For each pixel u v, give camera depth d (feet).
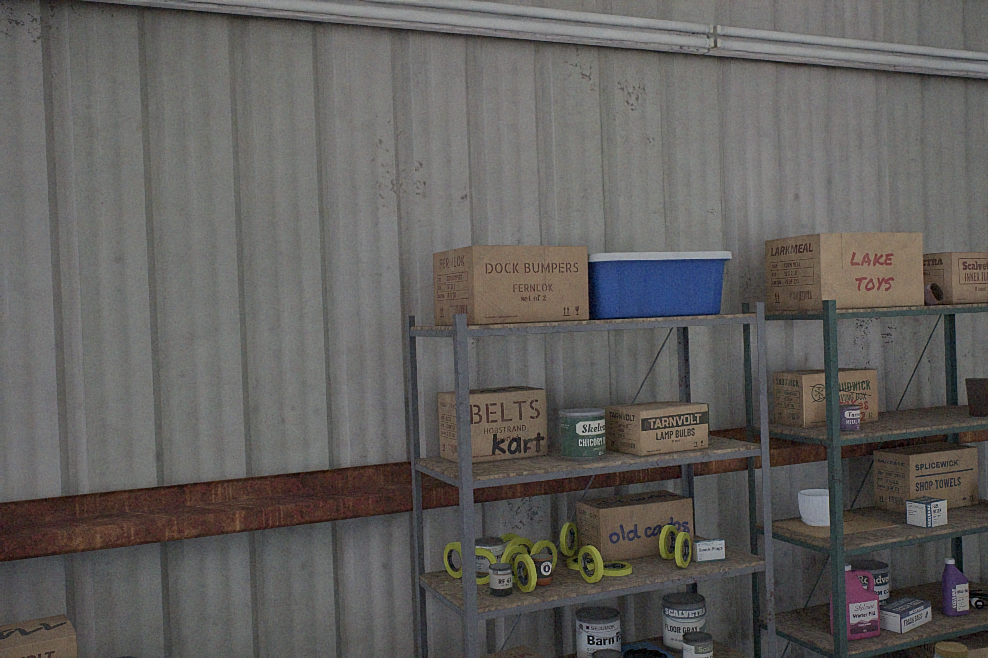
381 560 11.933
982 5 16.116
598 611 11.852
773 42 13.336
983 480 16.134
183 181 11.010
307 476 11.552
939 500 12.788
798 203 14.548
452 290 10.629
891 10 15.316
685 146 13.742
